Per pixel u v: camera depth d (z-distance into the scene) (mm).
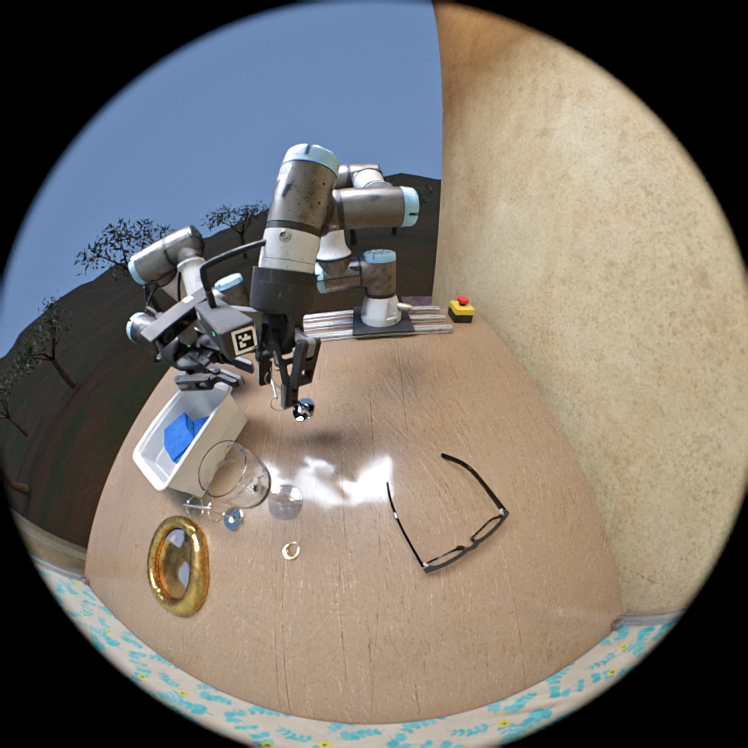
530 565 184
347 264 460
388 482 305
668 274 88
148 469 212
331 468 331
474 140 432
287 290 177
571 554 173
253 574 198
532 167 276
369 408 418
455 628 142
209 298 151
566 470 278
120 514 198
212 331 137
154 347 162
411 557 226
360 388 457
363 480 315
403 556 228
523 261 457
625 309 191
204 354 247
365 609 174
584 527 196
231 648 98
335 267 449
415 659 114
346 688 79
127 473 274
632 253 143
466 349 540
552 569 168
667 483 96
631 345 191
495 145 353
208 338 266
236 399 448
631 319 183
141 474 282
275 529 254
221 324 130
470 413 395
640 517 127
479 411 396
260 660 96
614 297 210
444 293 1189
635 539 118
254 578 193
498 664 82
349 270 468
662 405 131
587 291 272
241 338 136
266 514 270
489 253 624
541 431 346
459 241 846
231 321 134
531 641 94
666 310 110
